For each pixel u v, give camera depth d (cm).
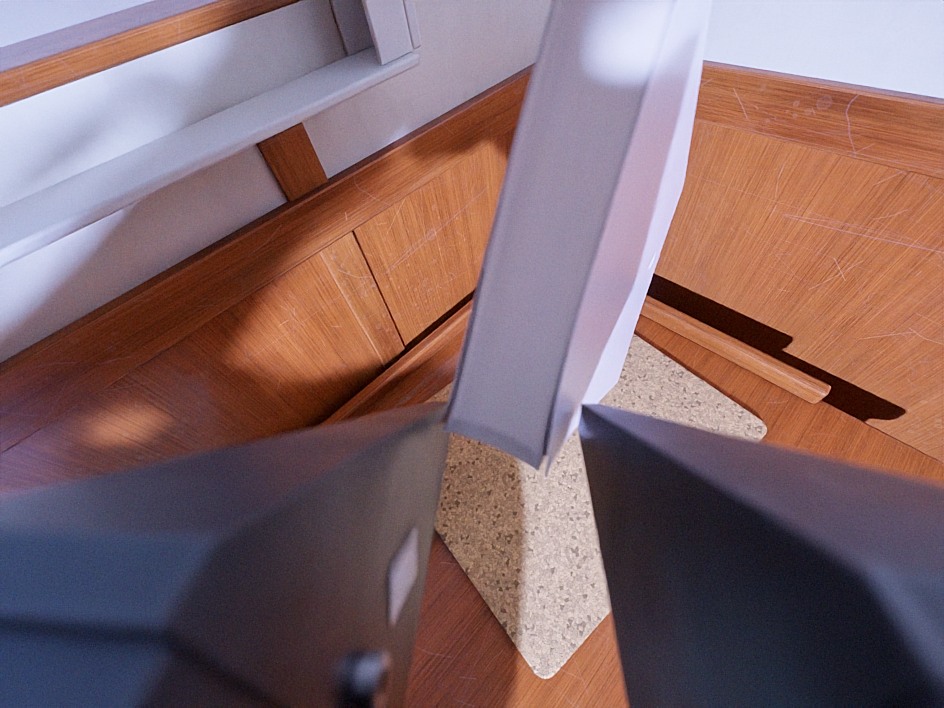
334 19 22.9
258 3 20.1
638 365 40.2
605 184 7.6
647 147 9.0
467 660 28.1
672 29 7.5
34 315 20.4
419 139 30.1
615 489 7.3
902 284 31.8
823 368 41.2
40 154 17.6
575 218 7.9
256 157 23.8
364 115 27.2
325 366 37.1
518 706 26.4
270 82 22.3
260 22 20.6
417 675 27.9
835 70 26.9
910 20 23.4
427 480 8.6
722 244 40.4
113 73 17.9
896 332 34.3
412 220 35.3
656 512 5.2
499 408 8.7
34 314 20.3
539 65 8.1
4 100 16.1
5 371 19.9
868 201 30.0
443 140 31.8
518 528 32.5
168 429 29.1
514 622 28.7
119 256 21.6
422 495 8.1
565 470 34.8
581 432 10.9
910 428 38.8
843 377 40.3
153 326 23.7
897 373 36.4
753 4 27.7
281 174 24.9
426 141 30.6
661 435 6.1
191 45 19.2
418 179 32.0
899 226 29.7
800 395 36.3
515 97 34.9
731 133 33.6
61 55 16.6
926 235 28.9
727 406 36.5
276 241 26.3
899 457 32.7
